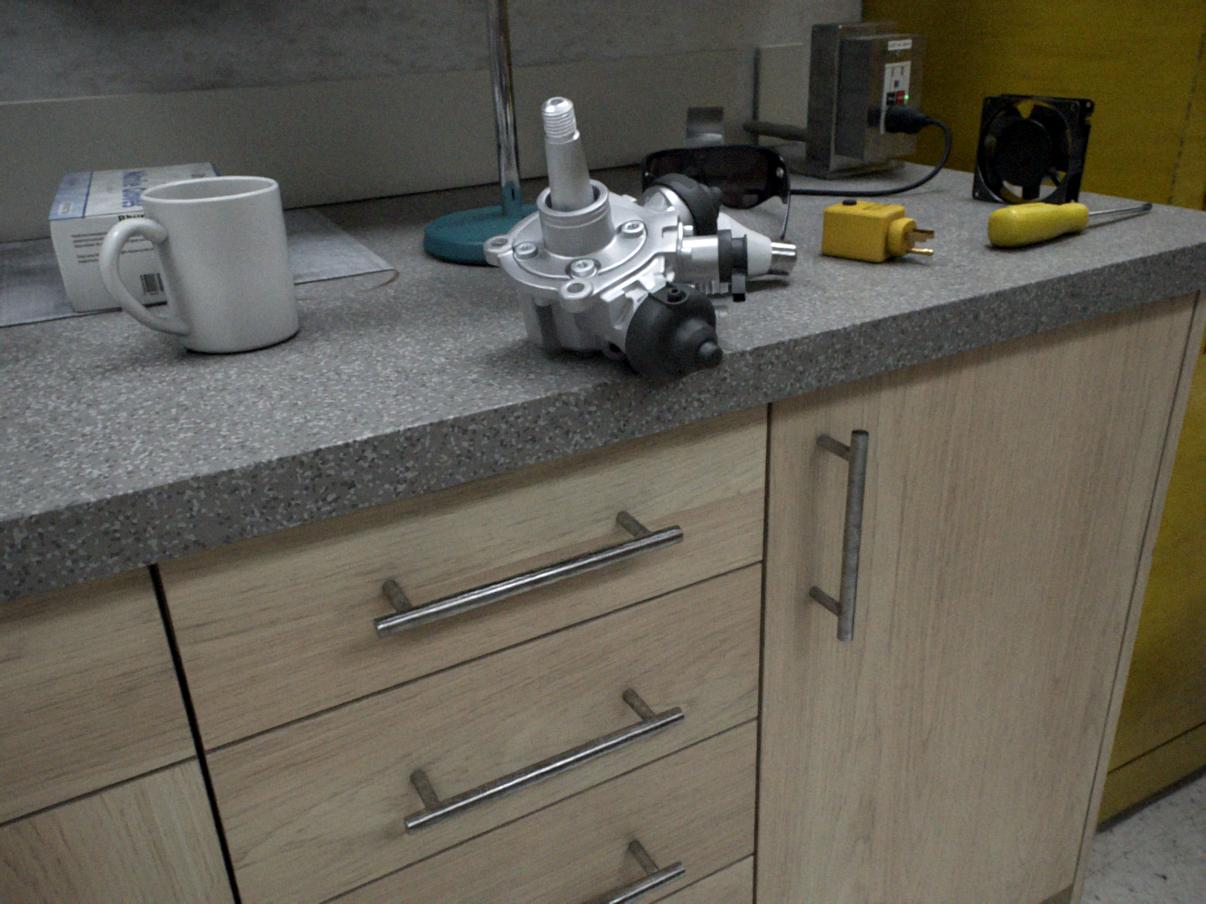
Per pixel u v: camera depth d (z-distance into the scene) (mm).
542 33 1123
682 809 802
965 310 696
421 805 672
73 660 526
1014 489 862
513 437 558
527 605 655
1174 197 1014
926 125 1025
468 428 542
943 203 963
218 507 492
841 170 1107
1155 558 1246
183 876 603
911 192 1015
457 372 596
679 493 683
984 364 786
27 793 539
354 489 523
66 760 543
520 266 576
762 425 698
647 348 534
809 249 826
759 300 704
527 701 684
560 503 639
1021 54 1120
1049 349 818
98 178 849
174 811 585
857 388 729
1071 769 1084
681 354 533
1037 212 792
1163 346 890
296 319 666
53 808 551
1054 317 744
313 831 637
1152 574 1256
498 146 840
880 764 911
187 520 487
